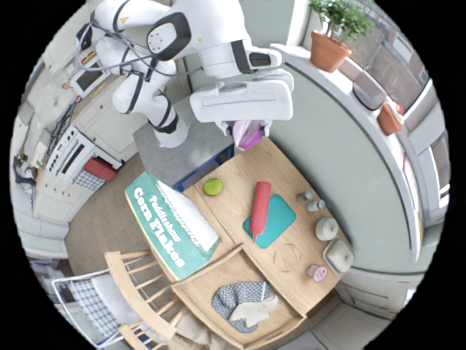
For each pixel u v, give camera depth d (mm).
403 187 127
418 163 101
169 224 193
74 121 516
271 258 414
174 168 590
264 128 275
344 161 336
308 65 225
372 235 297
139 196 208
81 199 1037
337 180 402
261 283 368
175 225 193
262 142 572
